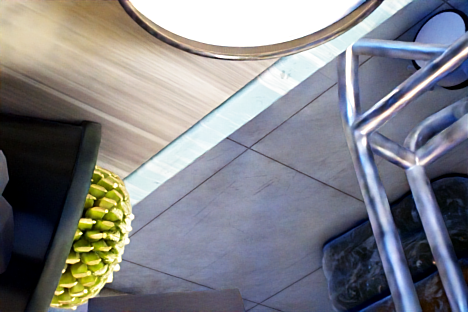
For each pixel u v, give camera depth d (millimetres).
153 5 297
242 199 1713
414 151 1115
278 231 1827
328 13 309
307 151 1604
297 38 316
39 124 392
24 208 356
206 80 418
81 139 385
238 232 1813
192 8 300
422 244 1676
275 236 1842
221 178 1646
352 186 1716
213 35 312
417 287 1646
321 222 1816
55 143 378
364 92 1482
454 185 1691
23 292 357
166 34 304
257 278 1987
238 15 305
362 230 1801
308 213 1781
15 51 389
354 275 1769
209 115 441
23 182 361
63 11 372
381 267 1725
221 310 69
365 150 1019
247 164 1618
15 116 396
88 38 387
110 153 457
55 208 359
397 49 998
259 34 314
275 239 1853
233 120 444
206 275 1950
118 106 427
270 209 1753
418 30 1290
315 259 1943
